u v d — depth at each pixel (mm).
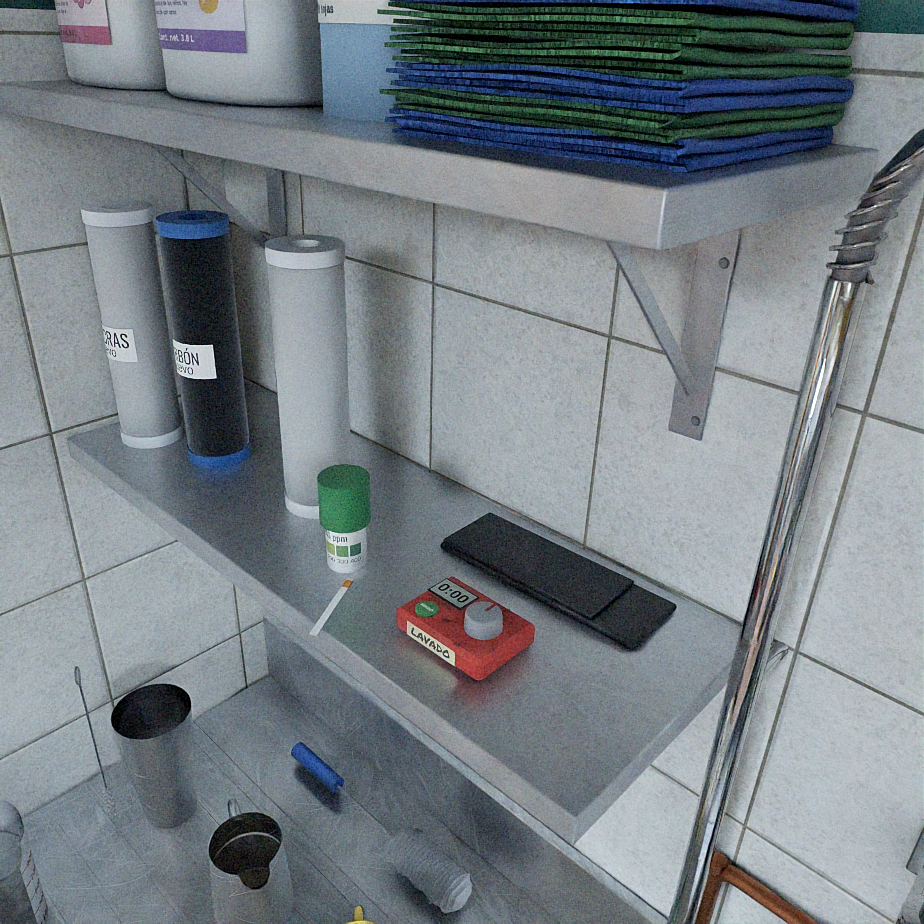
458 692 570
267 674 1295
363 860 1002
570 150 388
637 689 578
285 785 1098
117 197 867
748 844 717
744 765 692
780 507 502
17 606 943
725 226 358
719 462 614
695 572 662
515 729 541
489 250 704
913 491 521
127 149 858
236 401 828
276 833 932
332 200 827
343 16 483
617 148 371
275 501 790
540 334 695
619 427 668
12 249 809
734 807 715
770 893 702
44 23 761
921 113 451
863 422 529
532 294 687
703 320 578
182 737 972
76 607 1001
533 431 737
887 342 503
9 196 790
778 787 674
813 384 462
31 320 846
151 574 1067
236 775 1110
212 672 1206
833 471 554
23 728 1004
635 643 613
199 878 973
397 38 433
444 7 401
